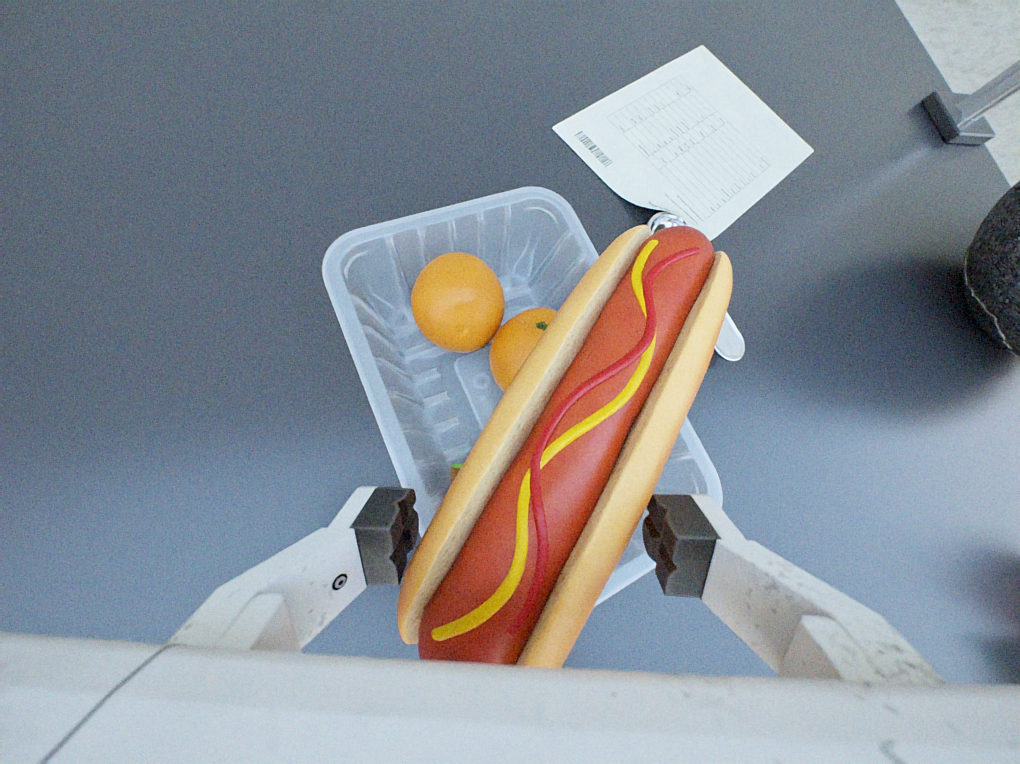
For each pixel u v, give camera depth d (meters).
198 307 0.182
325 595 0.071
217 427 0.169
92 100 0.202
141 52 0.216
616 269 0.105
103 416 0.162
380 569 0.079
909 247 0.295
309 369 0.183
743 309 0.245
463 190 0.230
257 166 0.209
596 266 0.107
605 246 0.238
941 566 0.218
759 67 0.325
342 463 0.174
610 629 0.176
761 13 0.352
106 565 0.147
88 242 0.181
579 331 0.100
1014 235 0.230
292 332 0.187
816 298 0.260
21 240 0.175
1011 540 0.233
